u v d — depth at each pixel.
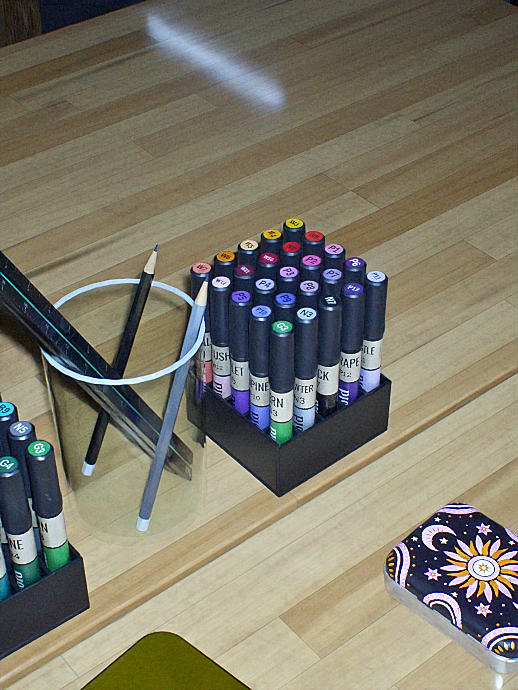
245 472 0.880
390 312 1.024
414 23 1.454
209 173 1.195
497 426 0.916
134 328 0.811
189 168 1.202
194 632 0.771
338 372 0.839
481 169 1.199
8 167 1.205
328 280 0.821
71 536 0.834
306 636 0.769
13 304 0.668
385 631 0.771
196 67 1.369
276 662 0.754
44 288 1.052
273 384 0.805
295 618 0.780
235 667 0.751
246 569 0.811
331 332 0.810
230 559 0.817
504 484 0.870
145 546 0.827
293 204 1.152
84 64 1.376
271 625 0.775
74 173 1.196
